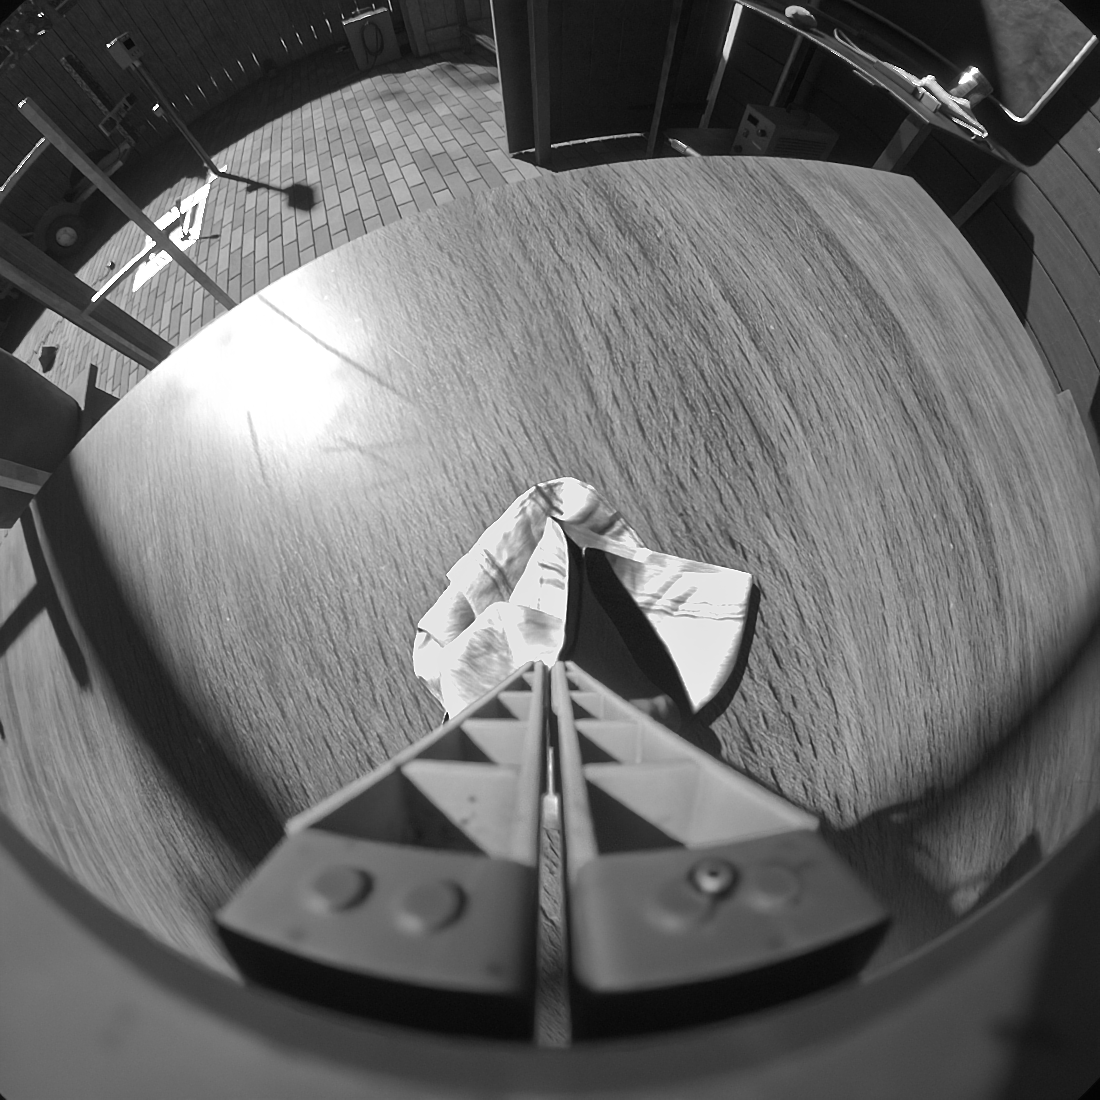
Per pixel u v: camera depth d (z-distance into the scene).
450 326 0.220
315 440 0.216
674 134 0.798
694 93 0.931
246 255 1.144
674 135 0.797
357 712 0.200
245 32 0.935
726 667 0.181
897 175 0.239
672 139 0.768
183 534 0.213
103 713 0.203
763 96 0.761
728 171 0.233
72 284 0.494
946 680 0.189
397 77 1.299
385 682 0.201
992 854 0.166
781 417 0.209
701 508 0.205
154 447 0.222
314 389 0.219
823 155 0.664
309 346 0.223
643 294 0.219
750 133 0.660
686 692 0.182
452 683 0.168
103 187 0.305
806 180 0.233
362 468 0.213
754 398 0.211
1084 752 0.165
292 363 0.222
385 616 0.204
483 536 0.200
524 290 0.221
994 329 0.215
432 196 1.134
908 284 0.219
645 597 0.197
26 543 0.223
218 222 1.192
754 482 0.206
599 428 0.211
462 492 0.209
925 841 0.176
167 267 1.179
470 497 0.209
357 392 0.218
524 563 0.200
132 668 0.206
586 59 0.751
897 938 0.165
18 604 0.217
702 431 0.209
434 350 0.219
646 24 0.605
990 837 0.169
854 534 0.201
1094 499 0.382
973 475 0.202
